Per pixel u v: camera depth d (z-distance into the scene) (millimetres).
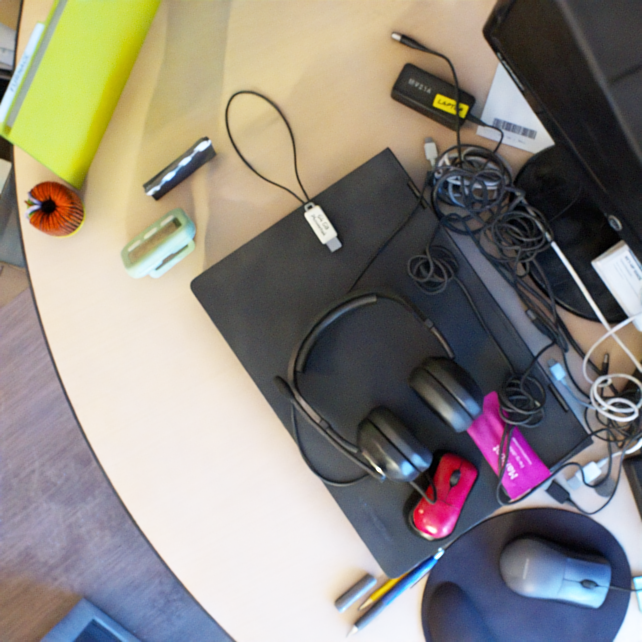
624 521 939
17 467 1683
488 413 887
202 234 949
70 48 778
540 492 940
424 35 958
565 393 944
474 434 887
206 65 956
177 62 956
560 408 893
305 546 937
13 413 1687
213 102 954
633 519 939
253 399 943
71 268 947
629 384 932
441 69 956
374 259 898
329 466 891
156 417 942
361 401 893
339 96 955
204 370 944
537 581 893
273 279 897
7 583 1675
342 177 903
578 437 892
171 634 1672
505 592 932
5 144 1520
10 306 1694
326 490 940
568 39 733
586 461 941
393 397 893
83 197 950
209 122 953
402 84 928
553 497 932
